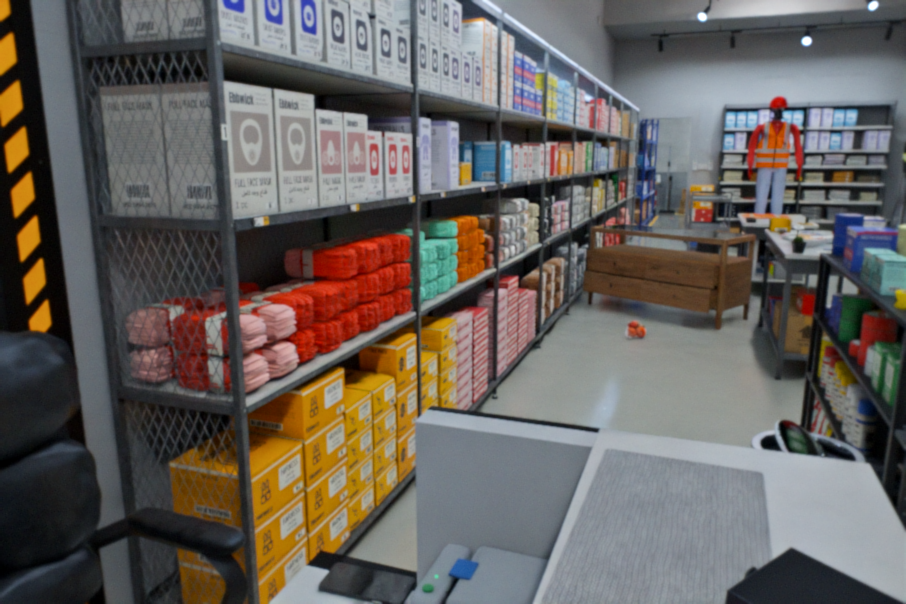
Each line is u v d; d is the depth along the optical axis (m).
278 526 2.000
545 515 0.979
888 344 2.239
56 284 1.700
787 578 0.549
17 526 1.311
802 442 2.026
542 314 5.413
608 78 10.991
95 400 1.899
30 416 1.295
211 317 1.829
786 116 10.391
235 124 1.681
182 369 1.824
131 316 1.893
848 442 2.564
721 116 11.115
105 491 1.956
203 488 1.916
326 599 1.089
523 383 4.430
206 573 1.979
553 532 0.980
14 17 1.548
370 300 2.485
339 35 2.124
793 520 0.739
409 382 2.851
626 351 5.155
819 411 3.174
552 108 5.072
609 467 0.858
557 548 0.687
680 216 16.766
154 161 1.717
